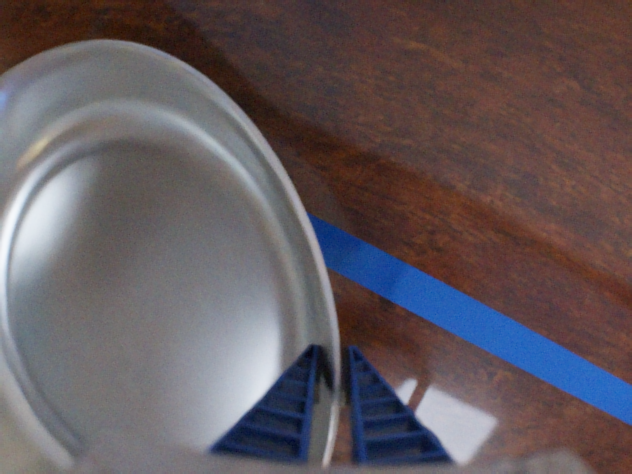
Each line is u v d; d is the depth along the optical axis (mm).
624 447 158
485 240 174
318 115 189
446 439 178
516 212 171
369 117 184
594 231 162
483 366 175
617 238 160
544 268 168
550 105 166
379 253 184
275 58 192
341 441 189
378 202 184
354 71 185
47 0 228
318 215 189
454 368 177
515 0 167
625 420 158
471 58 173
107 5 216
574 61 162
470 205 175
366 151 184
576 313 165
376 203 184
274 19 192
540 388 169
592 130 161
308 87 189
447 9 174
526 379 170
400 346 183
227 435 87
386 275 183
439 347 179
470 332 176
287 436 89
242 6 196
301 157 191
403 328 182
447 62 176
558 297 167
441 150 177
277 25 192
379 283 184
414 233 181
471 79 173
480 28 171
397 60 180
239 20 196
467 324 176
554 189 167
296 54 190
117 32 213
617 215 159
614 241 160
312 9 188
